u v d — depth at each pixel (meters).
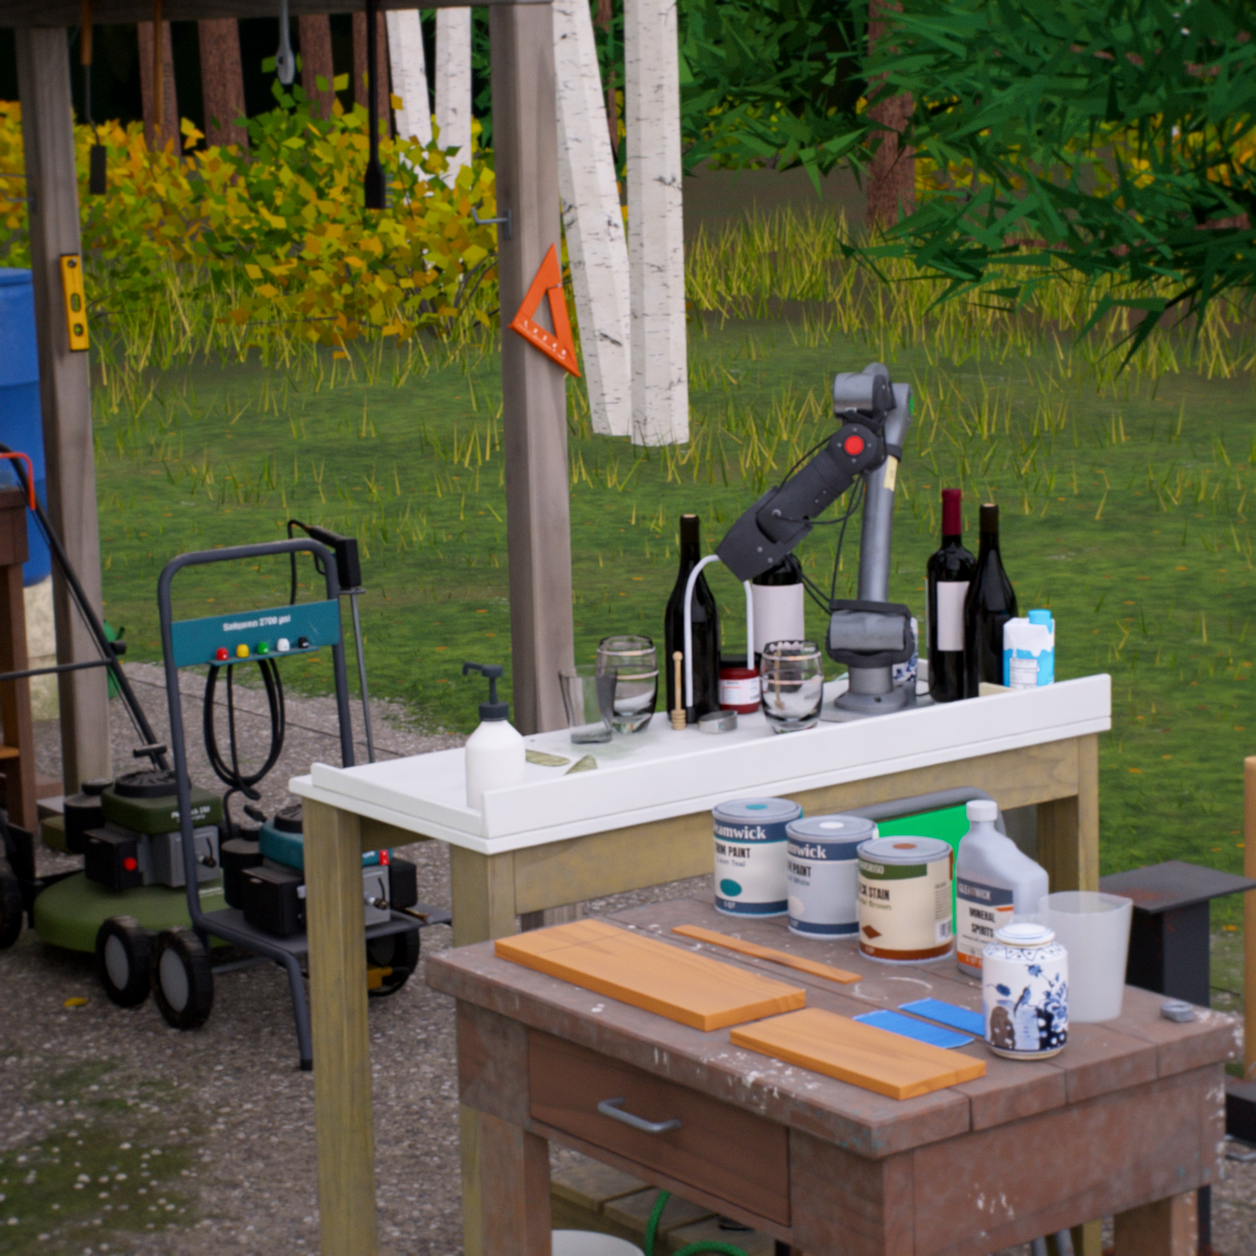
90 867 6.729
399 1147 5.594
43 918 6.716
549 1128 3.643
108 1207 5.346
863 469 4.484
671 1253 4.444
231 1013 6.417
